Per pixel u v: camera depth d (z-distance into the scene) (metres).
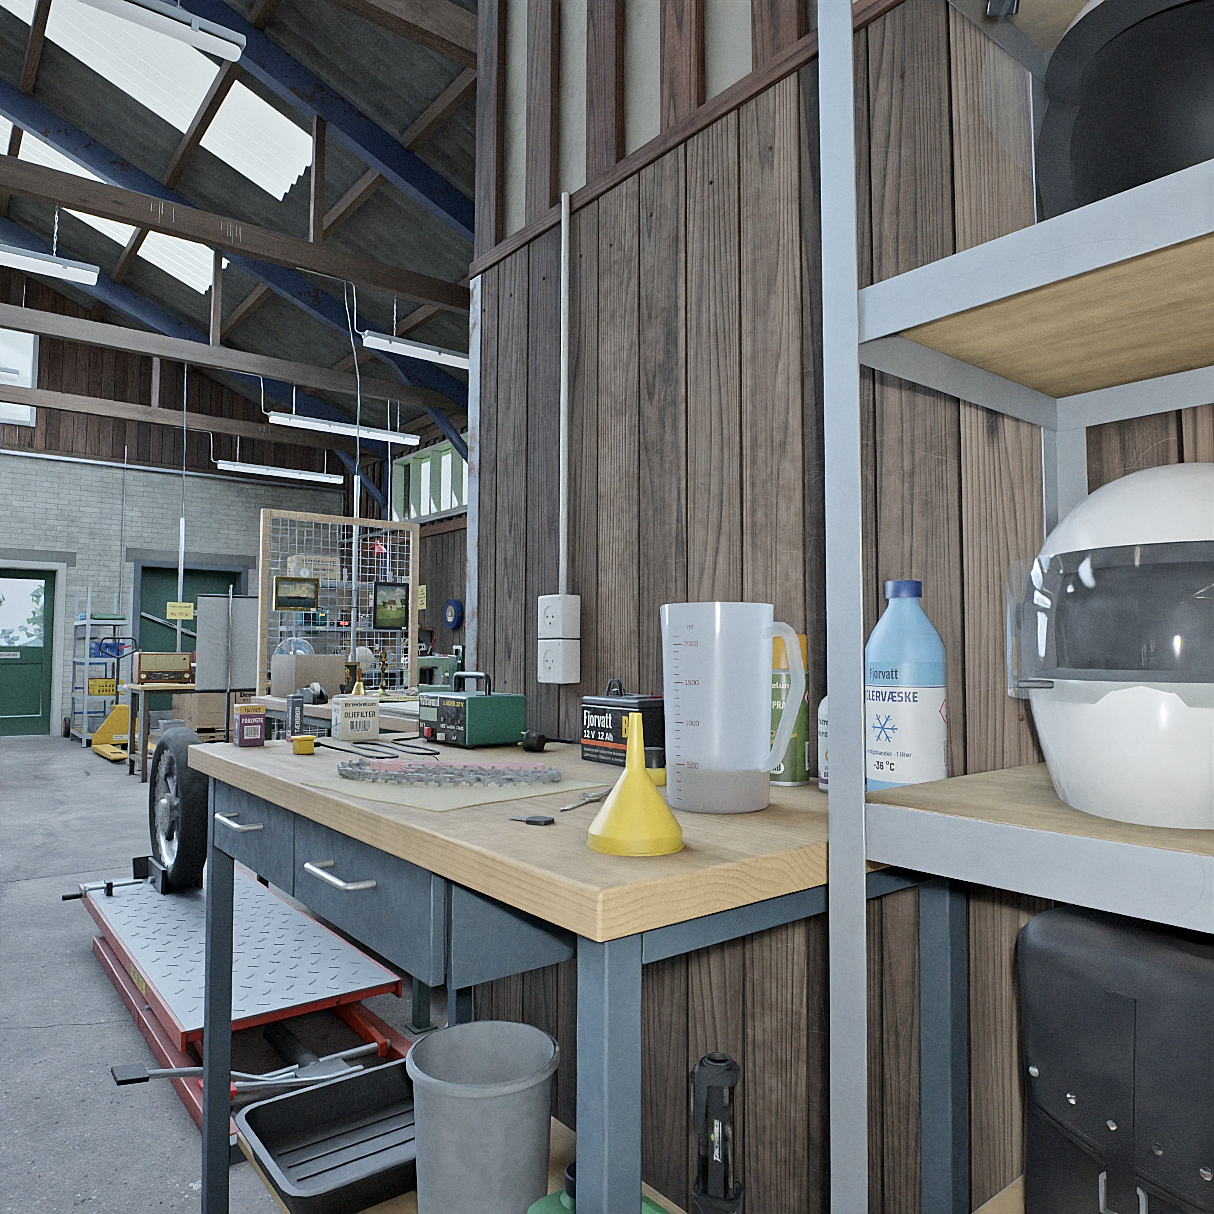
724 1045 1.363
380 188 7.179
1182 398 0.883
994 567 1.050
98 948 3.004
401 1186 1.389
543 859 0.743
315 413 11.269
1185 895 0.509
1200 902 0.503
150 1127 1.948
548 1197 1.053
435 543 10.717
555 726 1.750
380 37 5.787
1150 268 0.644
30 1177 1.752
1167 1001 0.635
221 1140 1.559
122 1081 1.729
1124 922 0.713
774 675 1.167
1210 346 0.808
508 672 1.894
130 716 7.485
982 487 1.065
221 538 11.971
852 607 0.696
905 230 1.162
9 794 6.408
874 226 1.201
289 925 2.823
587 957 0.704
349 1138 1.552
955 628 1.087
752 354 1.371
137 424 11.391
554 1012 1.719
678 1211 1.358
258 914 2.938
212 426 10.483
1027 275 0.597
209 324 10.476
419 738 1.761
